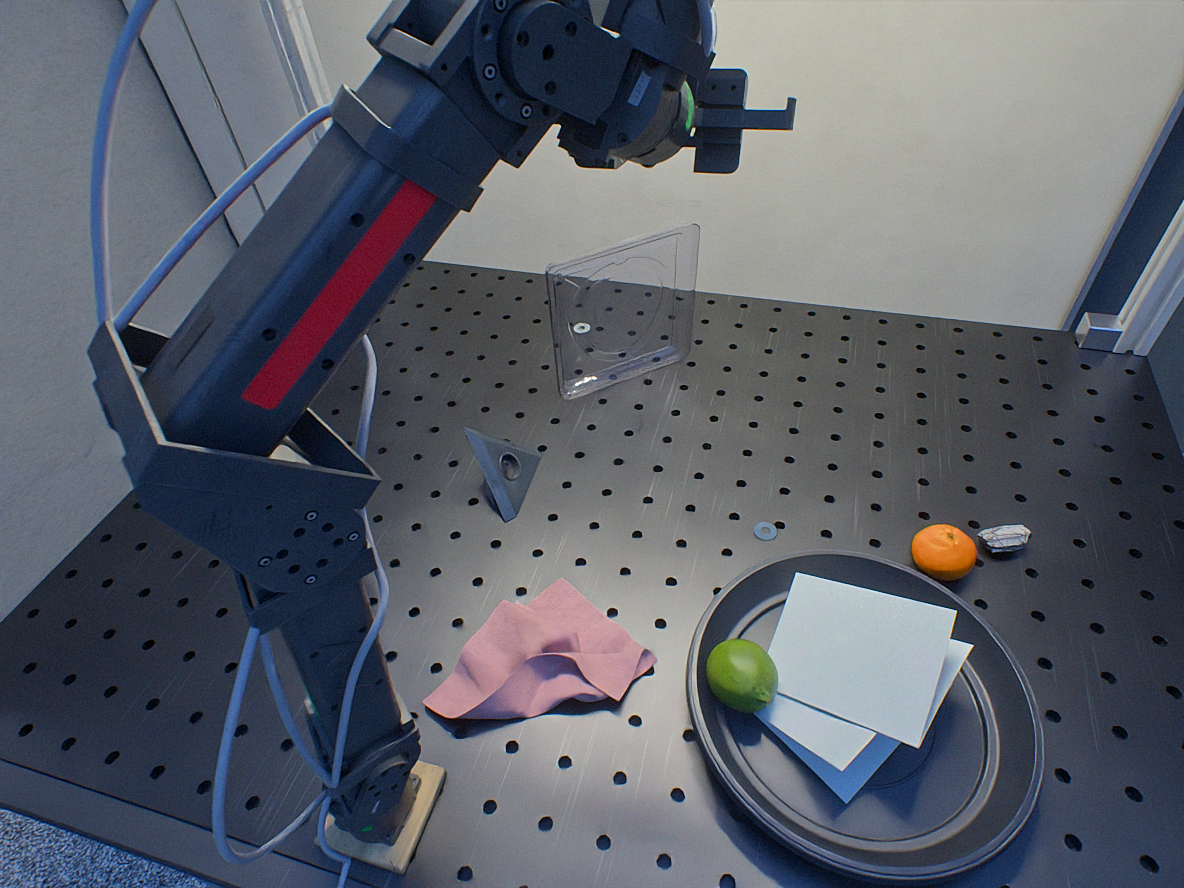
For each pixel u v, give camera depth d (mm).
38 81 1240
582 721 667
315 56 1049
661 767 634
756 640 710
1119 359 973
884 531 797
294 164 1479
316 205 296
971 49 1003
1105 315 984
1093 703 652
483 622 747
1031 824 587
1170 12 919
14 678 738
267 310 294
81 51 1300
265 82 1366
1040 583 740
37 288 1290
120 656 747
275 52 1317
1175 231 880
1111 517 793
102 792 652
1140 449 859
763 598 735
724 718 653
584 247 1412
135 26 283
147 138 1446
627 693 683
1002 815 569
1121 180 1063
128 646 755
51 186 1286
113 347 311
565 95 308
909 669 594
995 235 1168
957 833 577
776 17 1044
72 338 1365
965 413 919
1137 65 965
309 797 636
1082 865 566
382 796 535
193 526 307
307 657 421
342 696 461
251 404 310
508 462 872
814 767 618
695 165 467
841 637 644
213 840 619
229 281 310
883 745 625
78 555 845
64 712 708
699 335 1068
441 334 1110
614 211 1337
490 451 840
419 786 622
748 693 616
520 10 282
